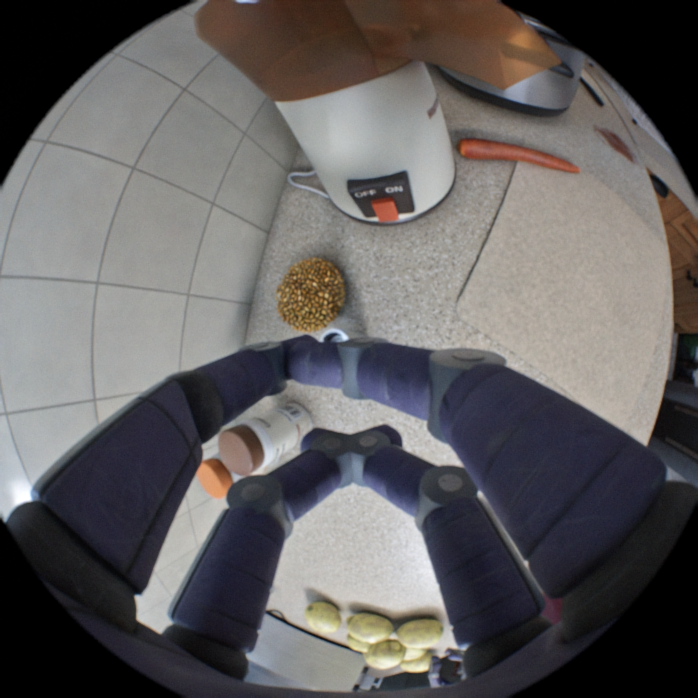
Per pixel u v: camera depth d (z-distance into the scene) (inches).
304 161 11.28
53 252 2.75
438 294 9.28
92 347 5.06
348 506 11.16
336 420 11.16
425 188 7.06
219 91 5.02
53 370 3.55
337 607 12.08
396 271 9.86
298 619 14.12
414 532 9.90
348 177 6.59
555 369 7.40
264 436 8.36
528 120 6.23
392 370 2.64
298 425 10.41
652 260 4.21
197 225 7.95
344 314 10.79
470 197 8.39
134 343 6.79
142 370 7.33
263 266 12.38
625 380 5.73
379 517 10.56
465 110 7.62
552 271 7.21
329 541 11.76
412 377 2.42
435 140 5.21
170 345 8.47
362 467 3.61
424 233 9.31
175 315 8.38
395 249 9.81
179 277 8.05
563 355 7.24
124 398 6.62
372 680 10.93
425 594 9.56
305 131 4.85
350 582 11.45
